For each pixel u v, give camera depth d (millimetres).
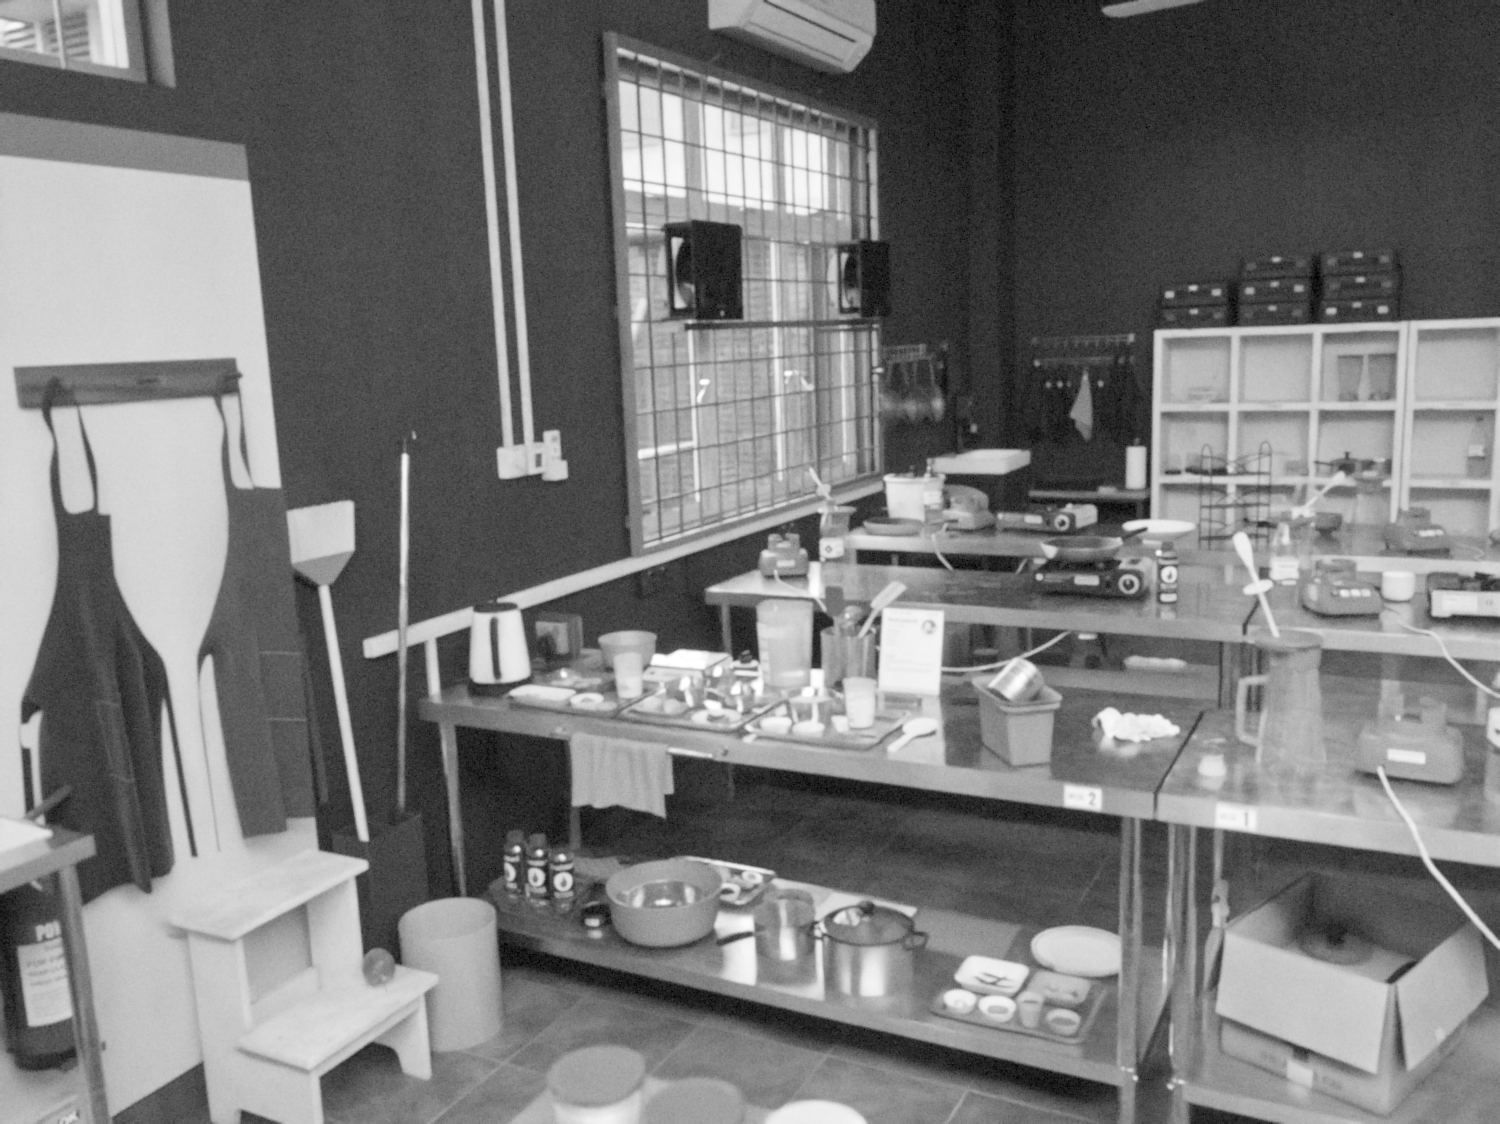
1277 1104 2468
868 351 6097
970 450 7401
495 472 3764
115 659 2635
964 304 7411
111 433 2662
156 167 2723
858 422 6292
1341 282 6591
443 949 3090
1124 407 7399
